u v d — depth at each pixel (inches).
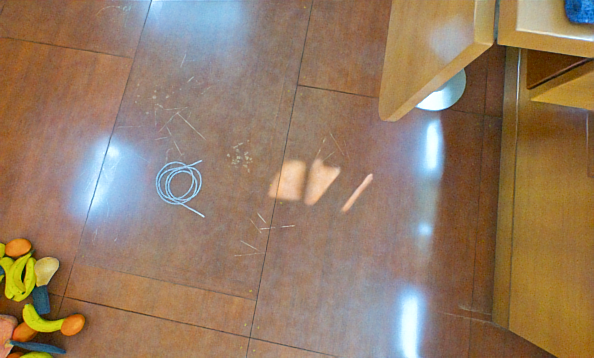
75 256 35.74
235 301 34.18
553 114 29.85
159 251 35.47
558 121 29.11
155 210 36.39
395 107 16.80
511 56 37.58
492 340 32.63
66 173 37.60
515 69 36.40
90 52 40.66
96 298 34.70
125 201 36.71
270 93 38.76
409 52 16.03
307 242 35.15
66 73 40.18
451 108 37.64
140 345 33.62
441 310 33.34
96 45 40.83
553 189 28.32
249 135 37.79
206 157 37.43
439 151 36.67
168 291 34.60
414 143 36.95
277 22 40.64
